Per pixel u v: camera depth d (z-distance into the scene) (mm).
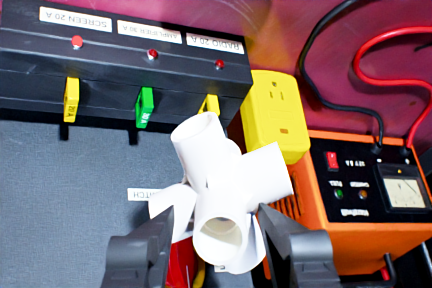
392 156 623
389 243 604
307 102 555
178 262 379
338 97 558
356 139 613
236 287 422
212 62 416
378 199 576
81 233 391
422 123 643
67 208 396
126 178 430
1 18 353
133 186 429
